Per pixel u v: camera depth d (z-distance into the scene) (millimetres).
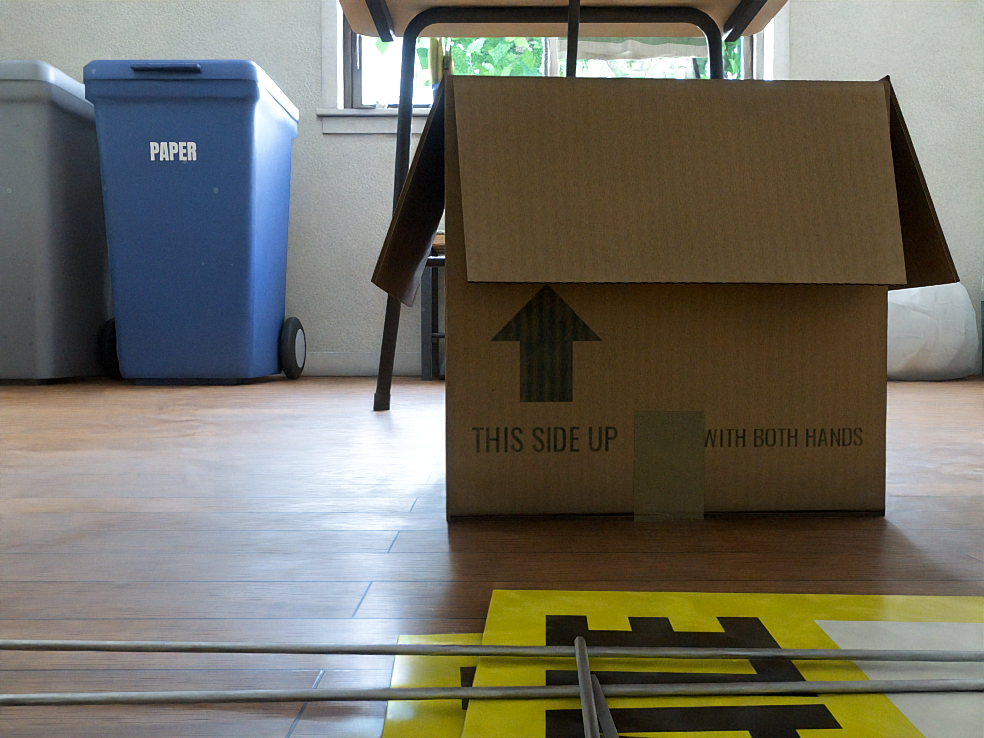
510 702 264
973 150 2873
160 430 1143
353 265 2886
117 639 342
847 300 566
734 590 407
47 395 1887
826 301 565
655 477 562
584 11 1410
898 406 1534
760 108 551
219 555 476
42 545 500
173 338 2281
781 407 565
